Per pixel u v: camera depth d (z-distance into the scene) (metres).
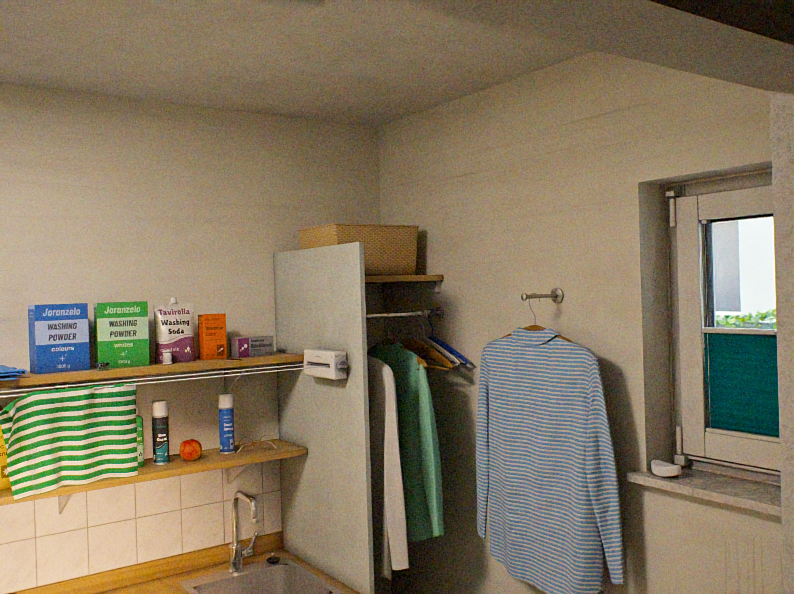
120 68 2.164
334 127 2.928
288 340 2.684
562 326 2.257
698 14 0.712
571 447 2.098
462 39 2.002
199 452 2.436
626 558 2.087
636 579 2.061
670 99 1.933
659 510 1.994
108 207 2.440
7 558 2.256
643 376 2.024
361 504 2.308
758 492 1.793
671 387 2.087
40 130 2.327
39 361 2.178
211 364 2.392
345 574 2.399
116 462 1.981
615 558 2.004
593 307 2.158
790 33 0.807
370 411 2.400
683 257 2.028
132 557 2.465
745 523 1.797
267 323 2.754
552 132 2.269
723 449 1.947
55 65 2.118
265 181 2.758
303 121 2.850
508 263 2.441
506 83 2.426
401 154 2.914
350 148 2.968
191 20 1.805
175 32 1.883
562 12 0.691
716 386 1.973
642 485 2.036
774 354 1.838
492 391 2.335
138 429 2.358
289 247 2.810
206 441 2.617
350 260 2.322
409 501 2.473
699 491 1.839
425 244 2.804
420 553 2.883
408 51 2.089
